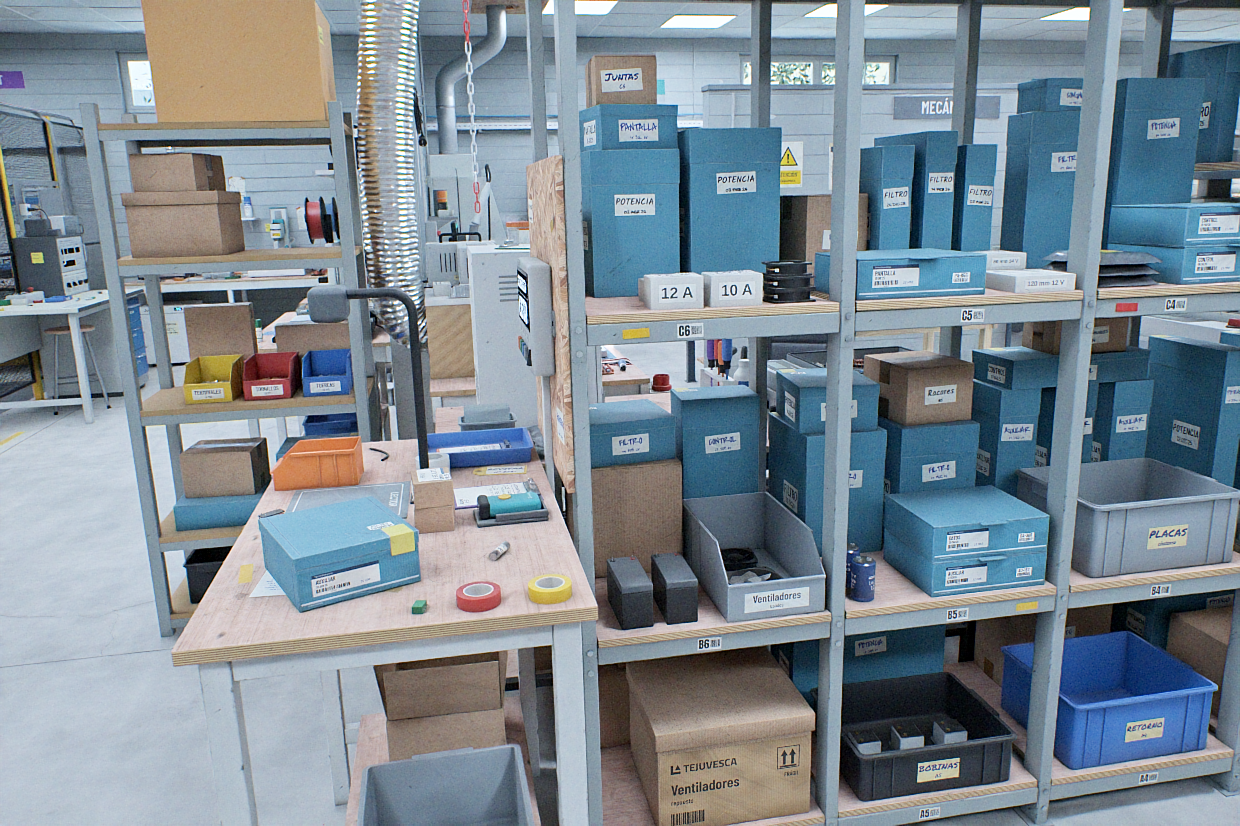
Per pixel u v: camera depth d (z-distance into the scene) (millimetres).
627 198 1894
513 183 9386
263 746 2517
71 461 5401
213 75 2821
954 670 2589
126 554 3933
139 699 2773
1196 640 2381
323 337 3357
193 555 3308
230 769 1244
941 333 2385
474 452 1918
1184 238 1877
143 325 8380
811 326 1747
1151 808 2179
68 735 2593
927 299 1779
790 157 6165
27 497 4746
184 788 2344
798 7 7992
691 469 2188
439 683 1856
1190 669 2242
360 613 1257
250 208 8843
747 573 2040
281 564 1313
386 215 3188
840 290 1745
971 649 2688
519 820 1827
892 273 1771
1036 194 2104
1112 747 2140
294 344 3345
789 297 1758
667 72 9440
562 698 1317
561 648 1300
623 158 1873
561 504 2235
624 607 1826
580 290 1645
